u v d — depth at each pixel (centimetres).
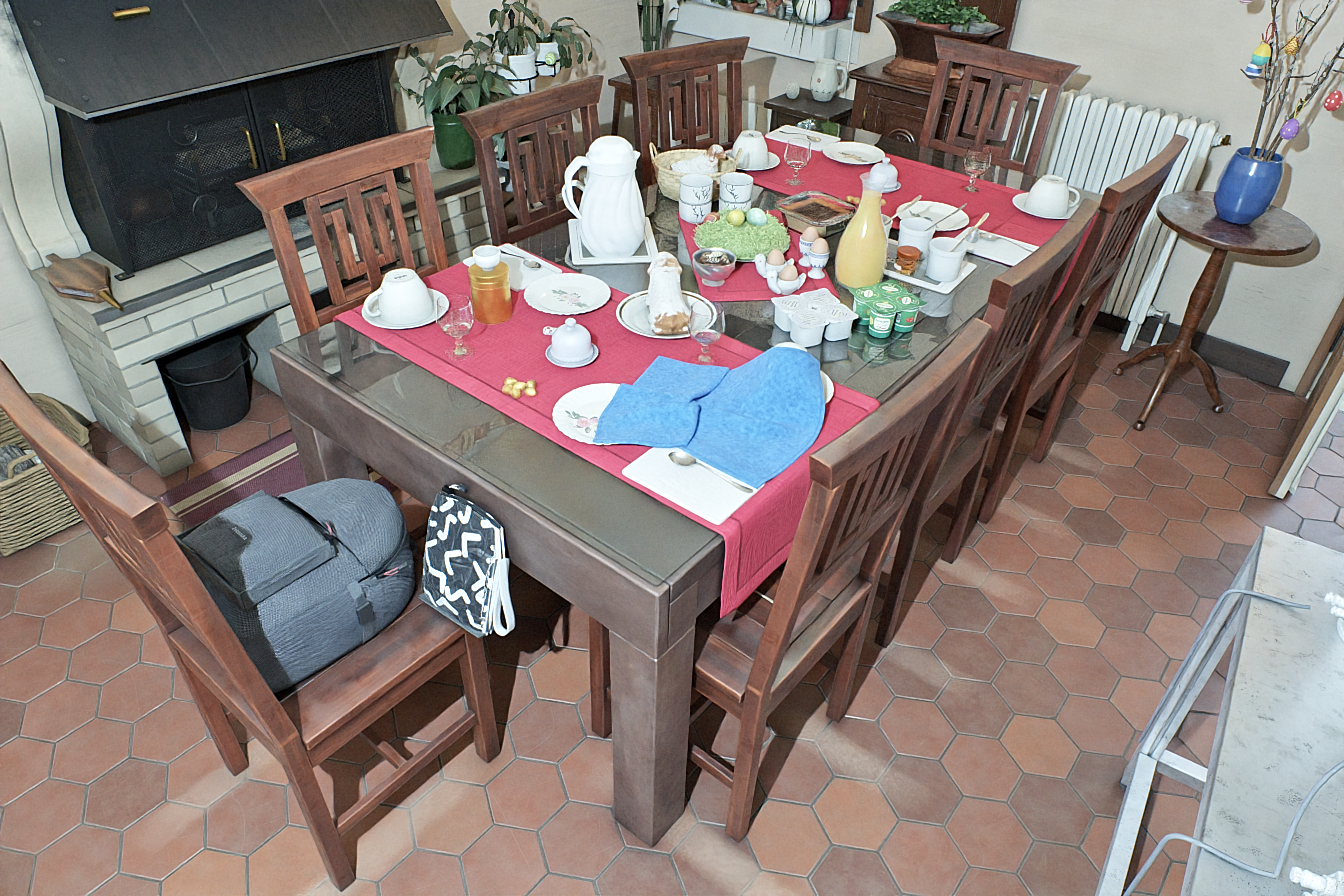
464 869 180.4
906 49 336.5
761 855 184.5
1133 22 307.5
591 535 149.4
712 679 162.3
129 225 266.4
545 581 160.0
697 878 180.3
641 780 172.8
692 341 197.5
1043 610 240.1
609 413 173.6
